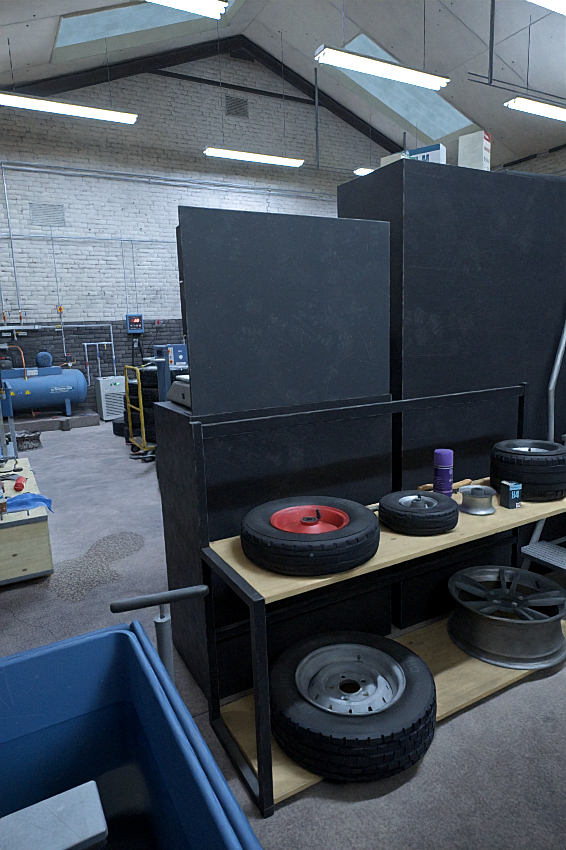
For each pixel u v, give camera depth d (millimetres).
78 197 7542
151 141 7904
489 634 1934
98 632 775
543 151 8630
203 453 1562
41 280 7467
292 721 1480
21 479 3199
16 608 2524
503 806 1411
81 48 6628
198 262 1595
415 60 7532
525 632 1890
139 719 750
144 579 2774
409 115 9034
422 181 1952
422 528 1620
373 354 1960
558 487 1878
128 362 8210
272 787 1392
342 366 1901
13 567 2666
